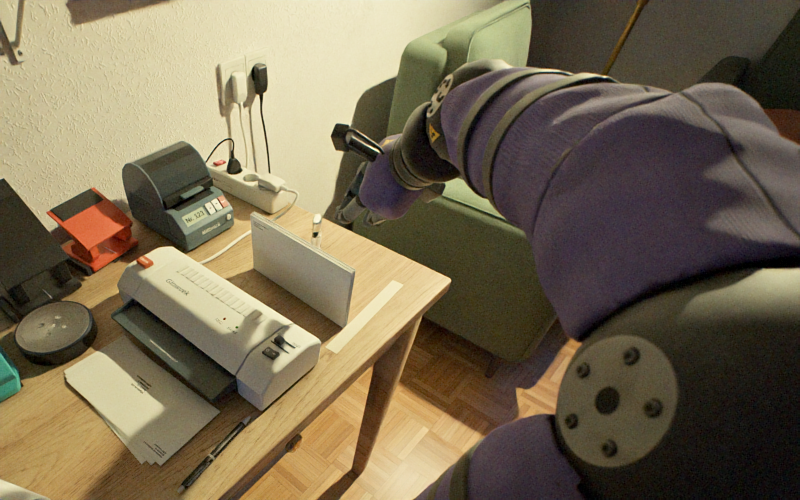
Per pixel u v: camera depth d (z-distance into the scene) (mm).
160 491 542
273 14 970
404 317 721
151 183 786
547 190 192
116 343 698
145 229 902
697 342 117
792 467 102
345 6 1108
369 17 1189
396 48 1343
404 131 407
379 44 1276
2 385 639
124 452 577
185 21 840
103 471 561
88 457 574
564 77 241
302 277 712
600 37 2038
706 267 131
